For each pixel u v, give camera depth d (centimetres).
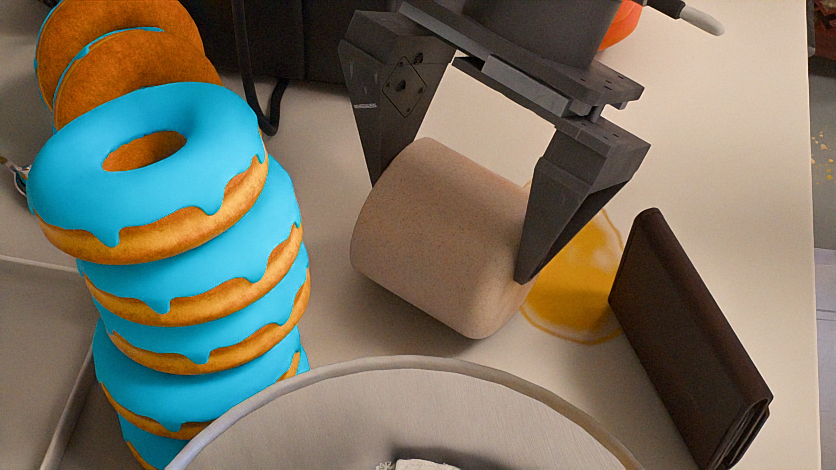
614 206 63.8
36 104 66.7
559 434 46.1
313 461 48.6
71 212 40.1
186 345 45.5
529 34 46.1
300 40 65.0
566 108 45.3
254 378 48.3
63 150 43.1
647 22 72.9
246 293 43.7
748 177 65.5
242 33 56.7
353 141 65.9
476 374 46.4
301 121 66.7
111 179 40.2
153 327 45.7
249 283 43.6
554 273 60.9
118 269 42.9
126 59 57.4
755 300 60.4
